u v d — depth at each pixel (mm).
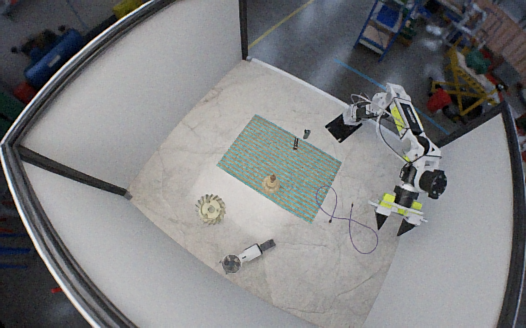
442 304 370
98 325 143
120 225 474
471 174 536
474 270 340
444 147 780
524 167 1118
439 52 3114
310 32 2667
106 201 537
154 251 492
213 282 558
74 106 386
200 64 824
